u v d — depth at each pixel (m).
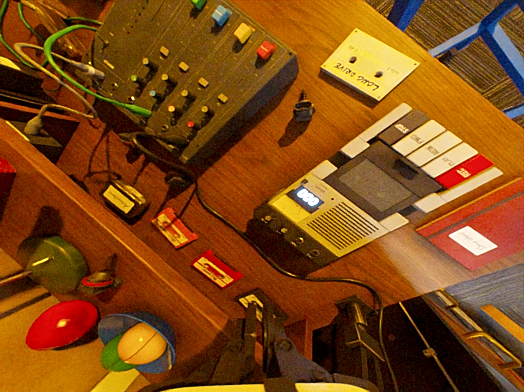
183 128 0.272
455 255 0.260
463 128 0.232
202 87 0.251
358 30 0.226
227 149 0.314
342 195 0.242
